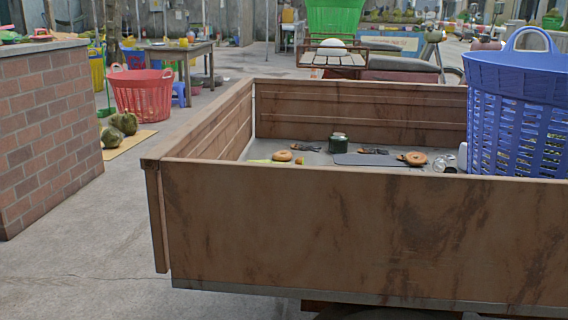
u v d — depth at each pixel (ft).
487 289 2.921
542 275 2.840
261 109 6.458
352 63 9.455
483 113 4.093
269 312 5.444
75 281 5.925
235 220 2.914
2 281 5.857
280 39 40.638
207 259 3.056
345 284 3.018
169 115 14.755
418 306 3.028
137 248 6.796
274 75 24.936
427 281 2.943
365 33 30.364
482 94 4.055
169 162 2.802
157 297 5.660
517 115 3.710
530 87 3.495
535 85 3.453
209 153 4.187
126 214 7.895
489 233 2.764
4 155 6.664
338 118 6.375
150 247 6.837
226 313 5.403
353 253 2.918
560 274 2.824
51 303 5.463
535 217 2.691
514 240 2.765
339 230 2.863
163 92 13.949
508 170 3.963
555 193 2.619
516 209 2.684
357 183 2.725
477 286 2.920
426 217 2.766
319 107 6.359
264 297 5.728
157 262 3.130
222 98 4.741
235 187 2.821
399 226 2.808
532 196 2.642
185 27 51.457
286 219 2.872
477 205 2.700
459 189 2.672
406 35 30.136
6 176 6.734
